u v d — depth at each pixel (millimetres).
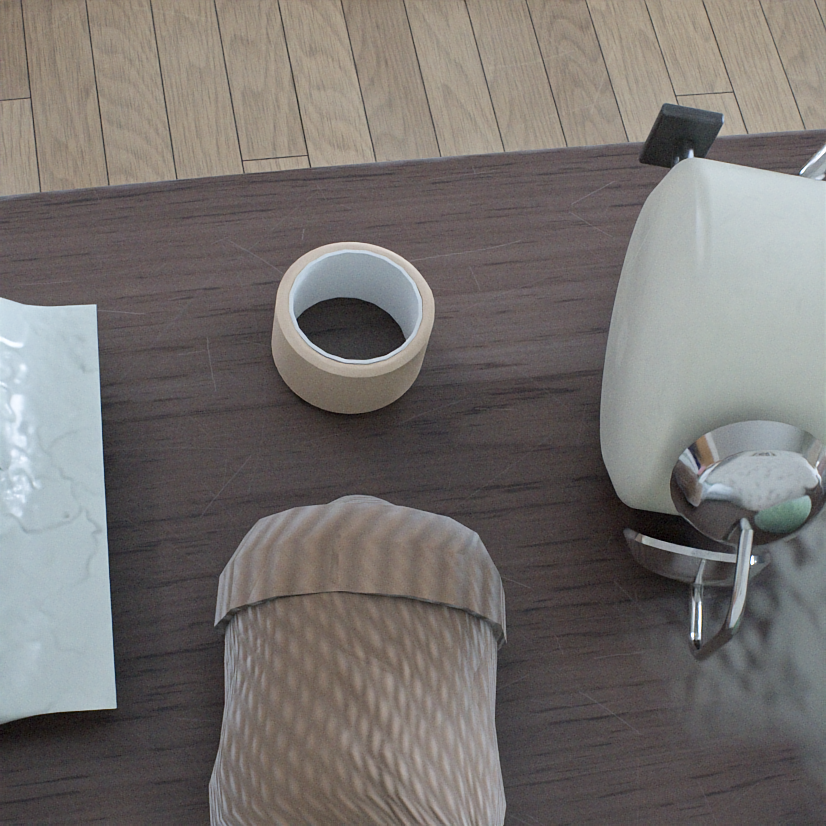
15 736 463
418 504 509
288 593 430
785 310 439
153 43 1554
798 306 440
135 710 471
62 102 1514
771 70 1634
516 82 1587
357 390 504
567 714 486
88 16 1559
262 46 1568
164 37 1559
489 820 423
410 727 415
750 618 507
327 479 509
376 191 555
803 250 445
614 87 1600
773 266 442
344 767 407
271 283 535
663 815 477
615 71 1608
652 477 458
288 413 516
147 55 1548
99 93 1523
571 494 517
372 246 515
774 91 1623
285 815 407
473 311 540
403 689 420
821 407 442
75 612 463
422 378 527
